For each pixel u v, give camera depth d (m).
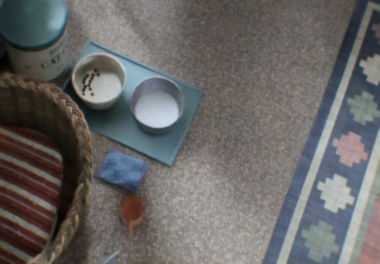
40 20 1.387
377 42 1.625
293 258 1.347
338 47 1.615
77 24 1.575
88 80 1.494
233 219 1.380
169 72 1.536
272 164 1.449
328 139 1.485
